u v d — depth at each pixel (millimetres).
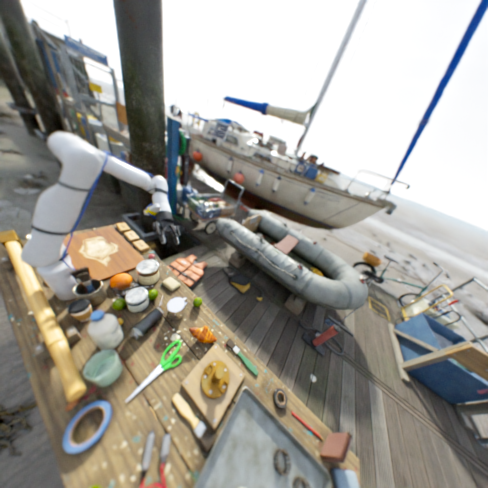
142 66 1472
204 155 5309
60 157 425
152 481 434
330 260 2315
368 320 2390
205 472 469
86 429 465
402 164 3601
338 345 1868
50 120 4060
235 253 2222
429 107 3121
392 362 1921
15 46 3271
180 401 563
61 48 4211
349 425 1292
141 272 807
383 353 1986
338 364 1679
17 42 3246
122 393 542
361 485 1055
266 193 4718
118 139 3227
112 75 5159
